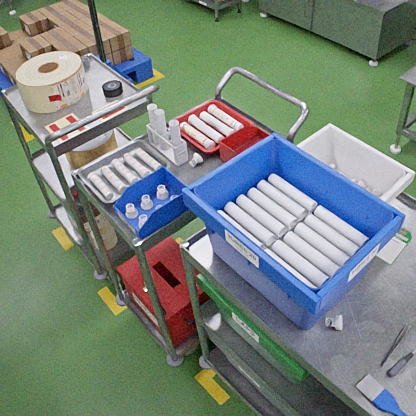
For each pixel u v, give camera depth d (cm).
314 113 306.4
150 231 118.4
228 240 95.8
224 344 129.8
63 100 160.7
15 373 165.0
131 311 174.9
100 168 138.0
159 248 172.0
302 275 98.5
